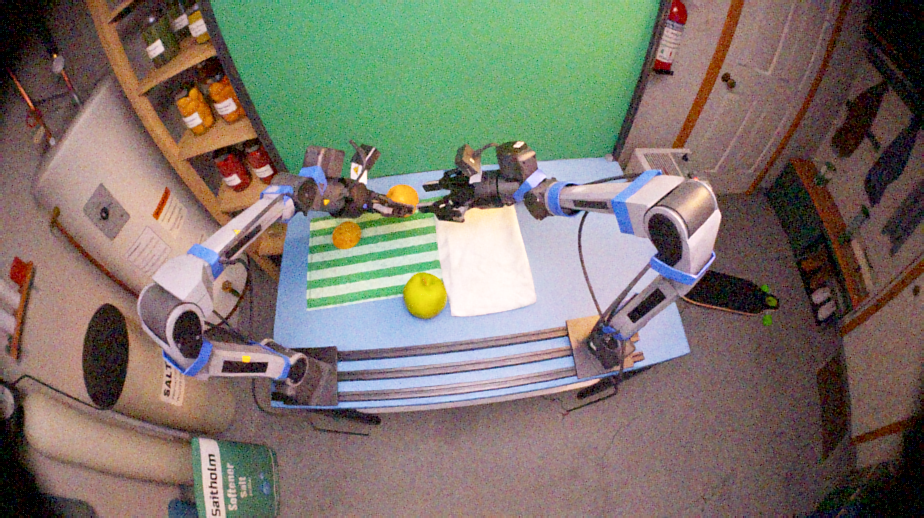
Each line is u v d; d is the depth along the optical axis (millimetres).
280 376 499
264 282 1761
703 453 1222
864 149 966
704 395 1371
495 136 880
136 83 543
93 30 463
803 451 1043
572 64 700
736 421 1270
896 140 545
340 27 567
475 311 748
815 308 1502
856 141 940
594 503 1181
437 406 1233
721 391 1366
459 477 1282
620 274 792
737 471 1125
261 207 437
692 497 1112
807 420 1143
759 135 1474
